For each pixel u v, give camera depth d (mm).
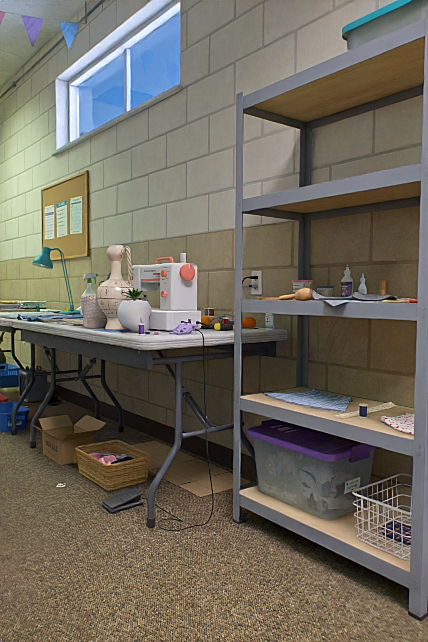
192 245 2918
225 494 2363
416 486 1454
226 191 2675
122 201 3523
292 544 1898
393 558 1563
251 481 2527
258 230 2497
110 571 1708
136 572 1703
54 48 4344
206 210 2810
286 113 2107
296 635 1395
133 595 1574
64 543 1896
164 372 3184
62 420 3047
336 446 1853
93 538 1935
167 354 3152
